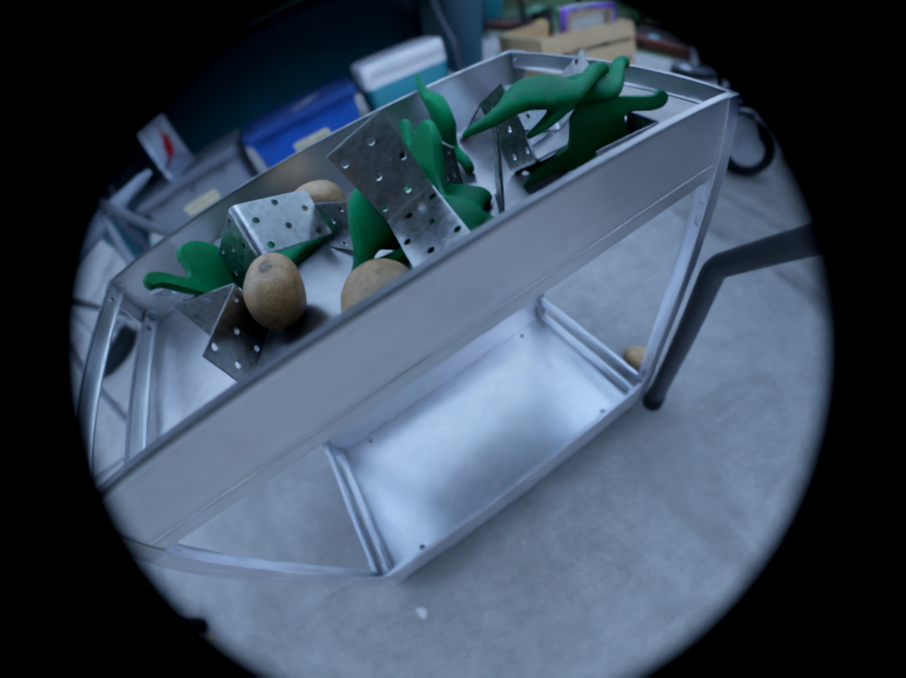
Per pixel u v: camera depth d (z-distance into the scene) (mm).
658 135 160
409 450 569
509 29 2522
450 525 483
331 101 1193
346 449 599
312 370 140
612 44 1206
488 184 277
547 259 176
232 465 148
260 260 204
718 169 212
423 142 245
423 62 1234
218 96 1451
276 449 158
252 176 1347
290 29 1382
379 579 390
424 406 611
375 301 135
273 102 1580
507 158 267
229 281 248
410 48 1190
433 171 238
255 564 242
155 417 220
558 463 486
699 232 256
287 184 300
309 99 1276
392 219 229
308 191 263
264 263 203
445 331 169
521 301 187
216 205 277
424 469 543
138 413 219
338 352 141
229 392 127
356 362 150
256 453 152
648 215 202
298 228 235
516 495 473
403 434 589
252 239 211
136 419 213
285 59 1471
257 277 197
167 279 202
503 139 256
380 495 536
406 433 589
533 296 191
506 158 268
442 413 593
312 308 240
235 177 1254
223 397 126
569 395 552
